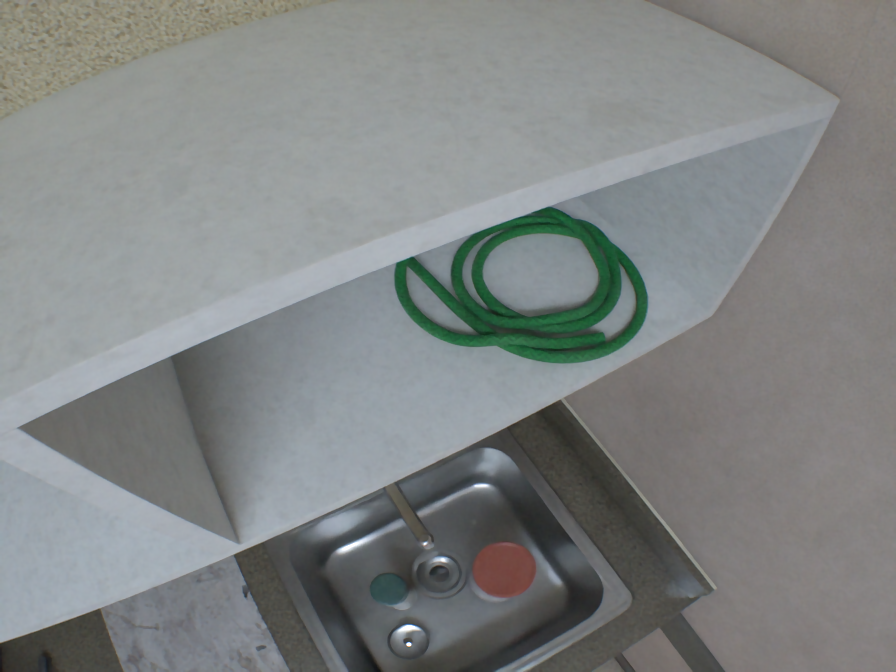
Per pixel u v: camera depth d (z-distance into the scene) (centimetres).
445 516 105.8
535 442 97.5
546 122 22.8
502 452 96.1
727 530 63.8
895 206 27.2
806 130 29.2
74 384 15.8
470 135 22.1
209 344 47.1
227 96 25.8
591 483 92.1
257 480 39.1
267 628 77.2
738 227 39.6
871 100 24.9
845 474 41.1
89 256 18.4
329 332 47.6
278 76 27.0
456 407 42.7
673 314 47.9
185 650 74.0
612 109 23.6
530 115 23.2
